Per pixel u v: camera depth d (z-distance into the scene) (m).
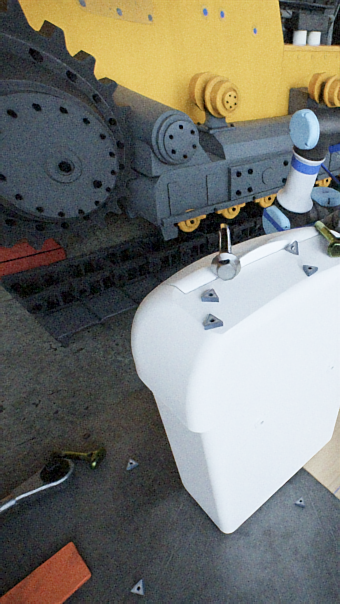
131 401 0.698
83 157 1.695
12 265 2.319
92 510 0.555
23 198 1.616
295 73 3.105
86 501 0.563
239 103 2.260
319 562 0.534
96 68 2.135
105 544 0.526
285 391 0.459
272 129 2.559
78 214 1.789
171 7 2.275
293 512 0.580
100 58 2.131
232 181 2.361
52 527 0.538
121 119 1.922
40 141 1.571
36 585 0.493
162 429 0.662
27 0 1.916
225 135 2.325
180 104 2.534
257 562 0.526
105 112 1.838
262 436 0.470
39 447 0.618
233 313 0.347
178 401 0.362
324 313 0.432
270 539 0.549
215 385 0.346
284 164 2.607
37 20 1.946
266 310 0.357
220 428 0.392
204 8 2.397
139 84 2.308
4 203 1.630
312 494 0.604
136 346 0.387
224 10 2.486
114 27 2.127
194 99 2.242
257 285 0.380
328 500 0.600
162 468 0.610
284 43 3.006
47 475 0.558
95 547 0.523
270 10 2.716
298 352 0.430
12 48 1.576
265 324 0.358
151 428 0.661
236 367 0.357
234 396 0.377
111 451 0.622
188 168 2.146
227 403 0.374
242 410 0.407
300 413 0.522
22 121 1.518
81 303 2.128
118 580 0.500
